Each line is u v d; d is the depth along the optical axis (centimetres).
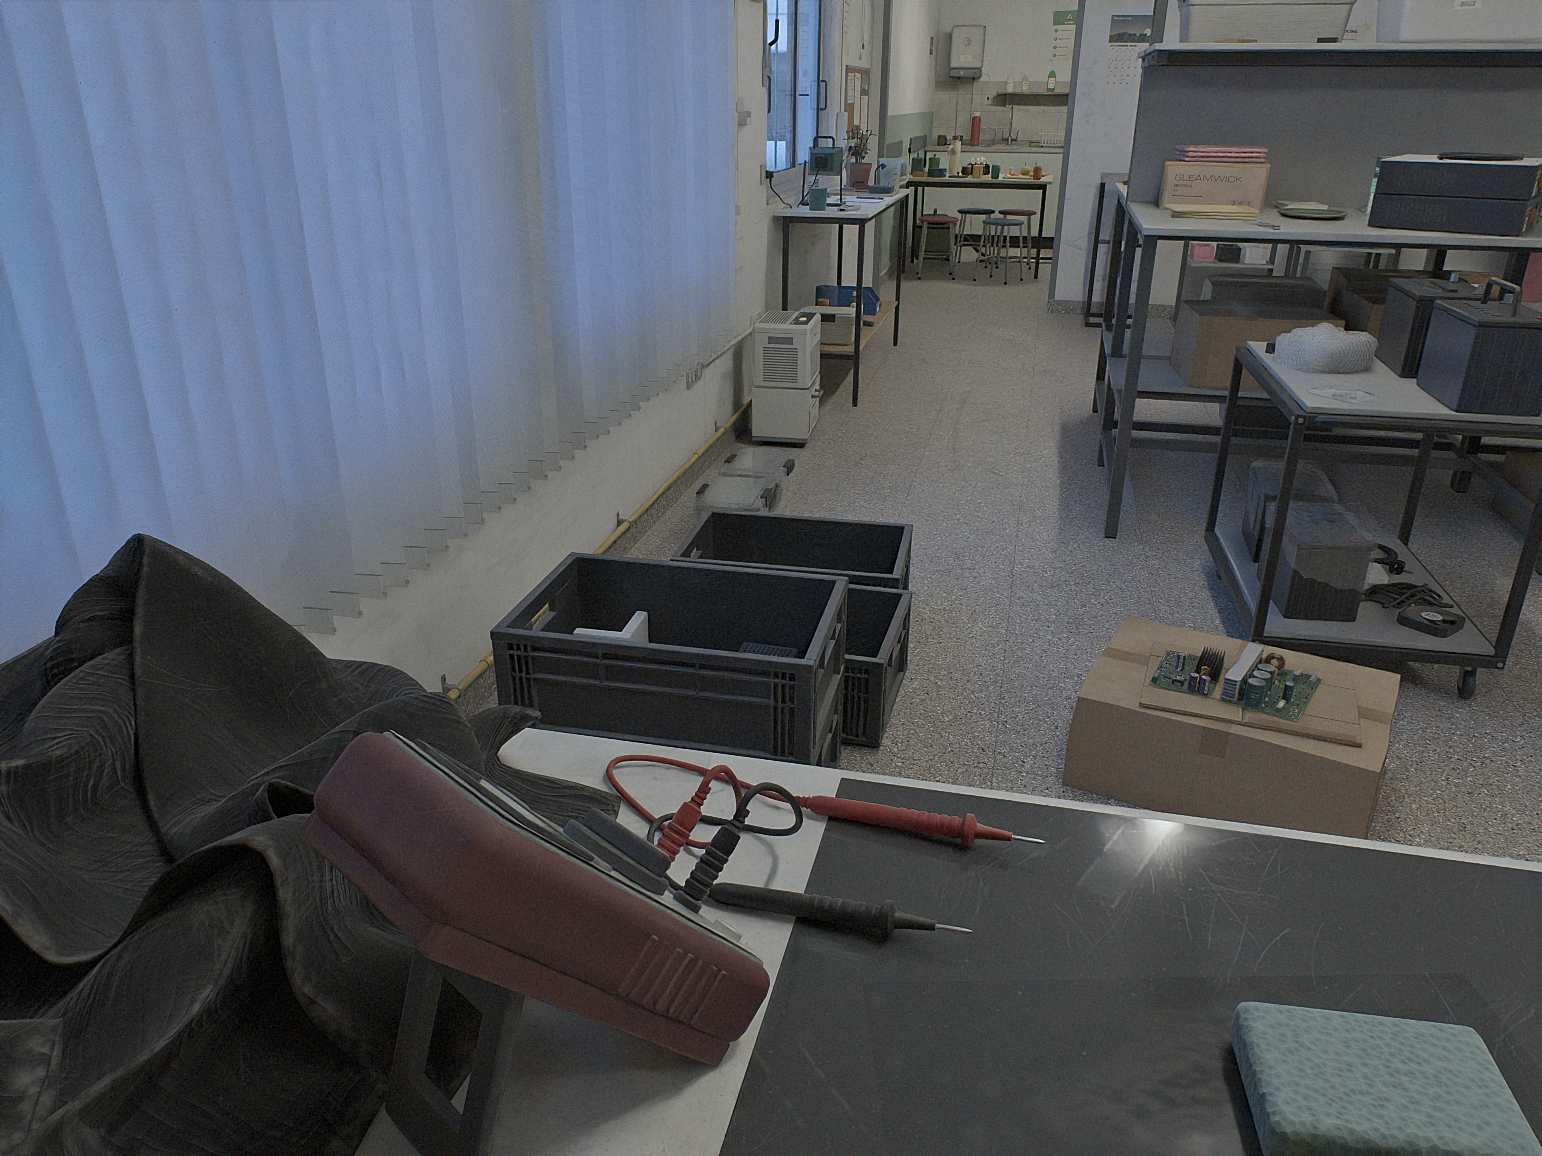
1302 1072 41.1
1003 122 1097.2
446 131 212.9
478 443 236.7
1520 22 329.7
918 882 54.4
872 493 412.8
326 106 176.8
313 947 43.4
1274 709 221.8
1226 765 219.2
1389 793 236.6
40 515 132.7
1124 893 53.7
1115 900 53.3
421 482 216.7
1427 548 366.3
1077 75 703.8
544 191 255.0
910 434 485.2
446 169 208.4
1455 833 223.9
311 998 42.7
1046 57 1067.8
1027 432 489.5
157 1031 38.8
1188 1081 43.5
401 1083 40.9
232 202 154.4
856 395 525.0
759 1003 44.5
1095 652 295.8
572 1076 43.7
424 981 40.1
